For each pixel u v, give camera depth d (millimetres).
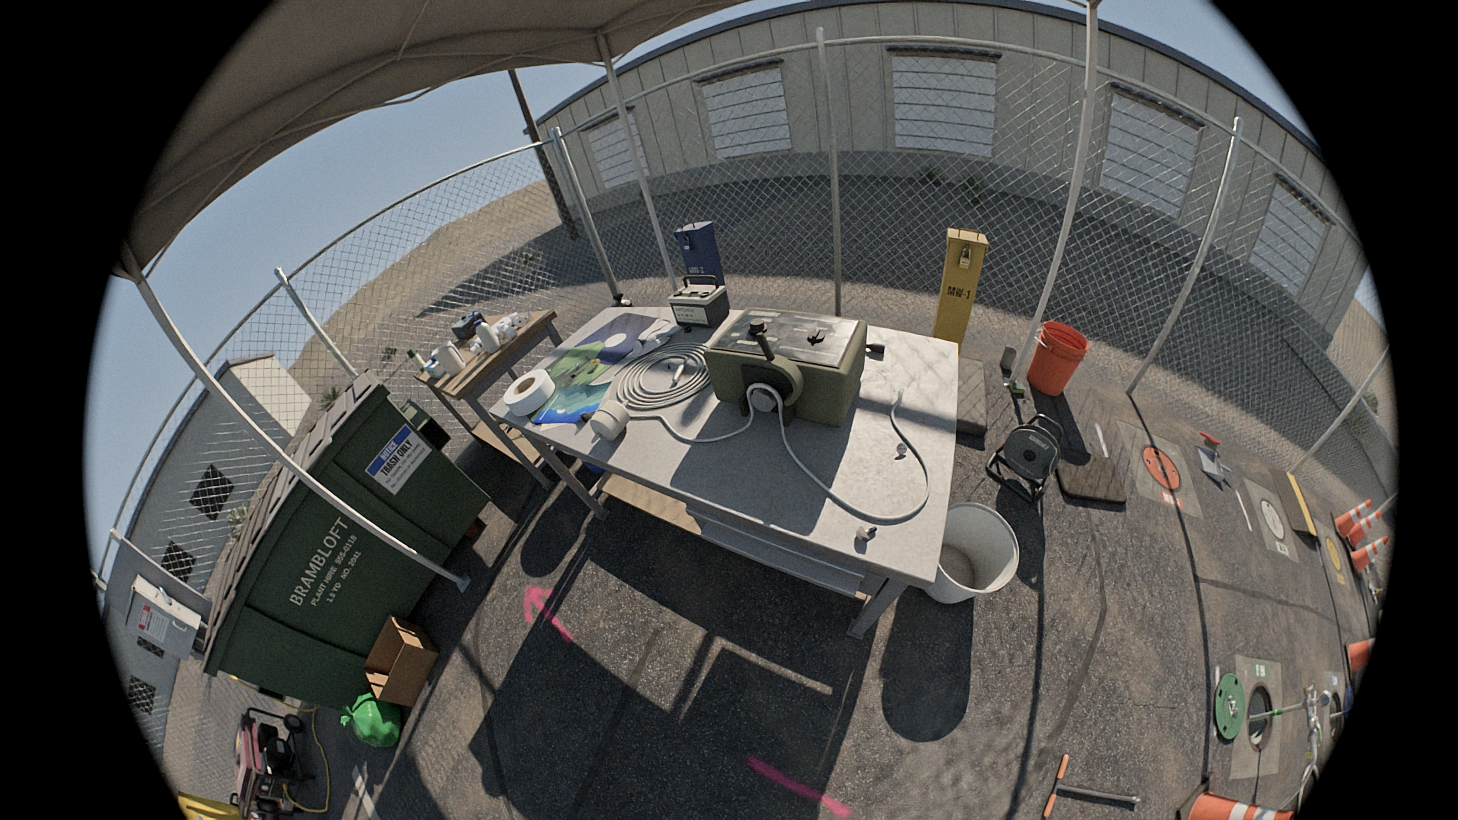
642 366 872
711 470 604
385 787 626
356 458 900
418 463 1191
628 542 1409
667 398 754
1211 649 442
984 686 800
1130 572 825
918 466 531
